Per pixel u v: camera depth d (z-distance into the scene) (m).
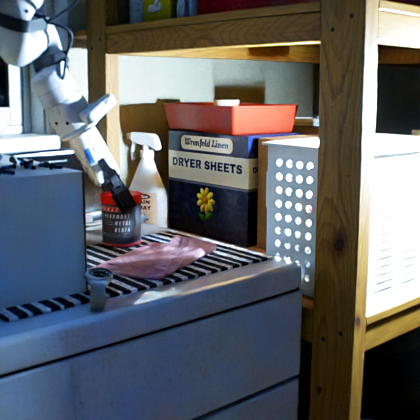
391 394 1.585
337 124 1.067
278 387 1.135
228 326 1.029
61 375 0.837
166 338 0.948
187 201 1.737
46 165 0.960
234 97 2.107
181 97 1.964
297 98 2.307
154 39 1.406
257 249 1.574
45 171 0.922
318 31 1.076
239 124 1.570
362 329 1.108
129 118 1.851
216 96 2.056
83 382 0.861
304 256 1.219
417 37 1.112
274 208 1.263
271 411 1.128
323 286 1.127
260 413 1.109
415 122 2.836
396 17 1.063
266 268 1.096
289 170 1.224
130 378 0.913
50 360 0.826
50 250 0.907
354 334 1.094
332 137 1.078
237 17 1.209
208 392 1.019
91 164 1.144
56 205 0.904
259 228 1.578
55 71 1.106
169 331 0.951
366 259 1.088
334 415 1.139
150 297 0.943
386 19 1.045
